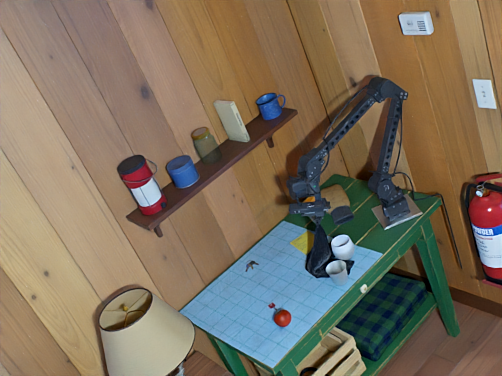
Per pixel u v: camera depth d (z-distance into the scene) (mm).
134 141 2408
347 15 2527
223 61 2590
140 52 2357
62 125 2224
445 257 3006
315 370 2847
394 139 2493
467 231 2781
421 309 2927
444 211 2813
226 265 2792
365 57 2595
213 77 2574
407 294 2895
